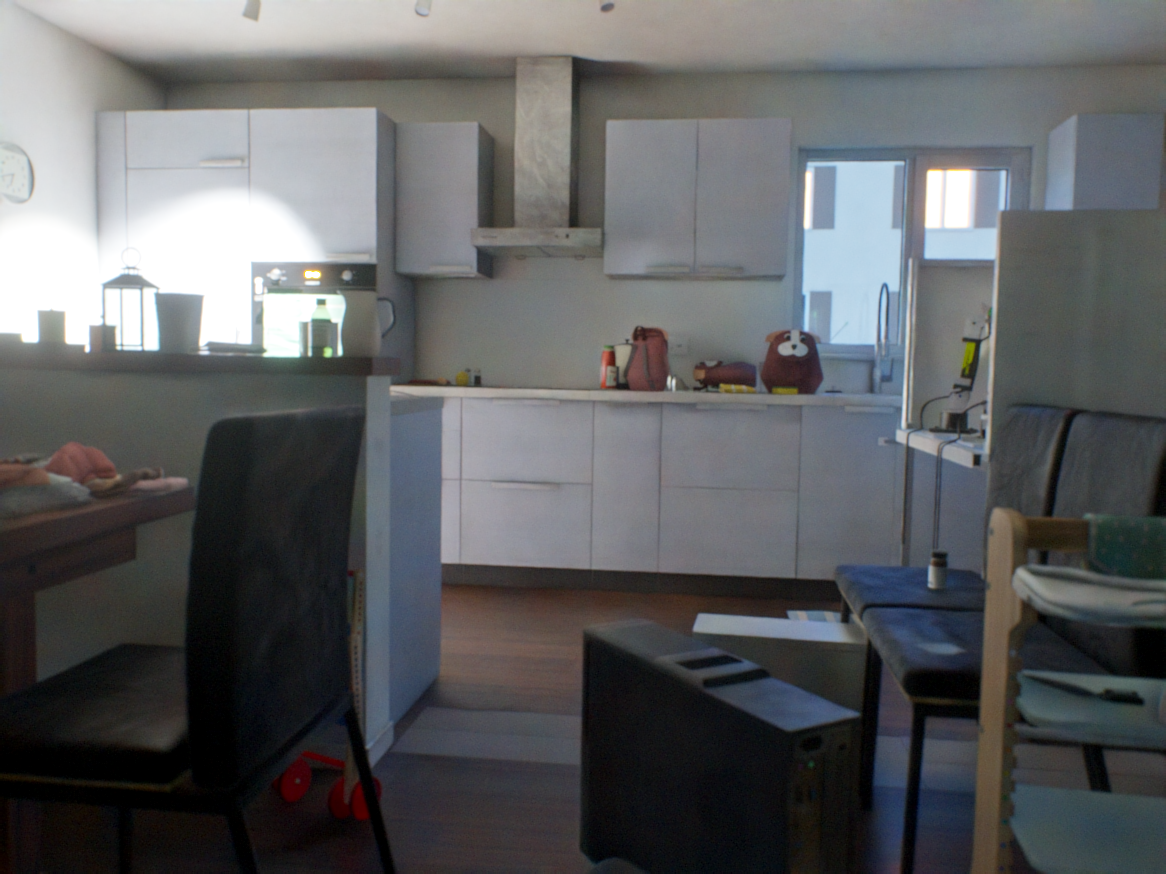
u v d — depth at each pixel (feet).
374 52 14.942
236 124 14.641
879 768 8.252
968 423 12.893
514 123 16.144
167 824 7.018
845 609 9.024
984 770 5.072
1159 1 12.346
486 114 16.192
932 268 12.809
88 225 14.831
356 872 6.404
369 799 5.906
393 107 16.380
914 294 12.745
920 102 15.322
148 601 8.176
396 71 15.888
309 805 7.362
